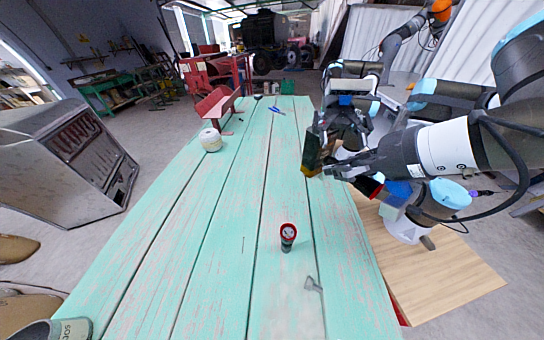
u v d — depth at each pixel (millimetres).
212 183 554
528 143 90
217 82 3095
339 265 341
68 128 943
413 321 288
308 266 342
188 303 291
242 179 565
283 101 1233
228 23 11154
